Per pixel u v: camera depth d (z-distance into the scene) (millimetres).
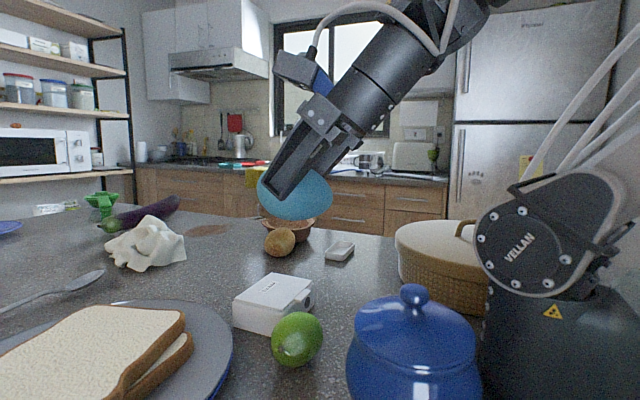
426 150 1894
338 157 337
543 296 184
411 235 416
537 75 1304
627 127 1115
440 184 1525
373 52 262
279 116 2611
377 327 192
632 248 1037
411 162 1931
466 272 319
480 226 211
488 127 1393
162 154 2407
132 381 207
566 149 1298
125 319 258
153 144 2627
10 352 220
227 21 2179
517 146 1361
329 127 225
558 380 198
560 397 199
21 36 1548
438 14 251
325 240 585
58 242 548
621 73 1185
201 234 604
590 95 1249
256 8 2274
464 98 1414
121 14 2324
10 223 624
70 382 194
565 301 192
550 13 1265
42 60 1722
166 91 2456
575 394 197
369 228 1726
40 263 457
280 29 2514
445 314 205
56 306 342
